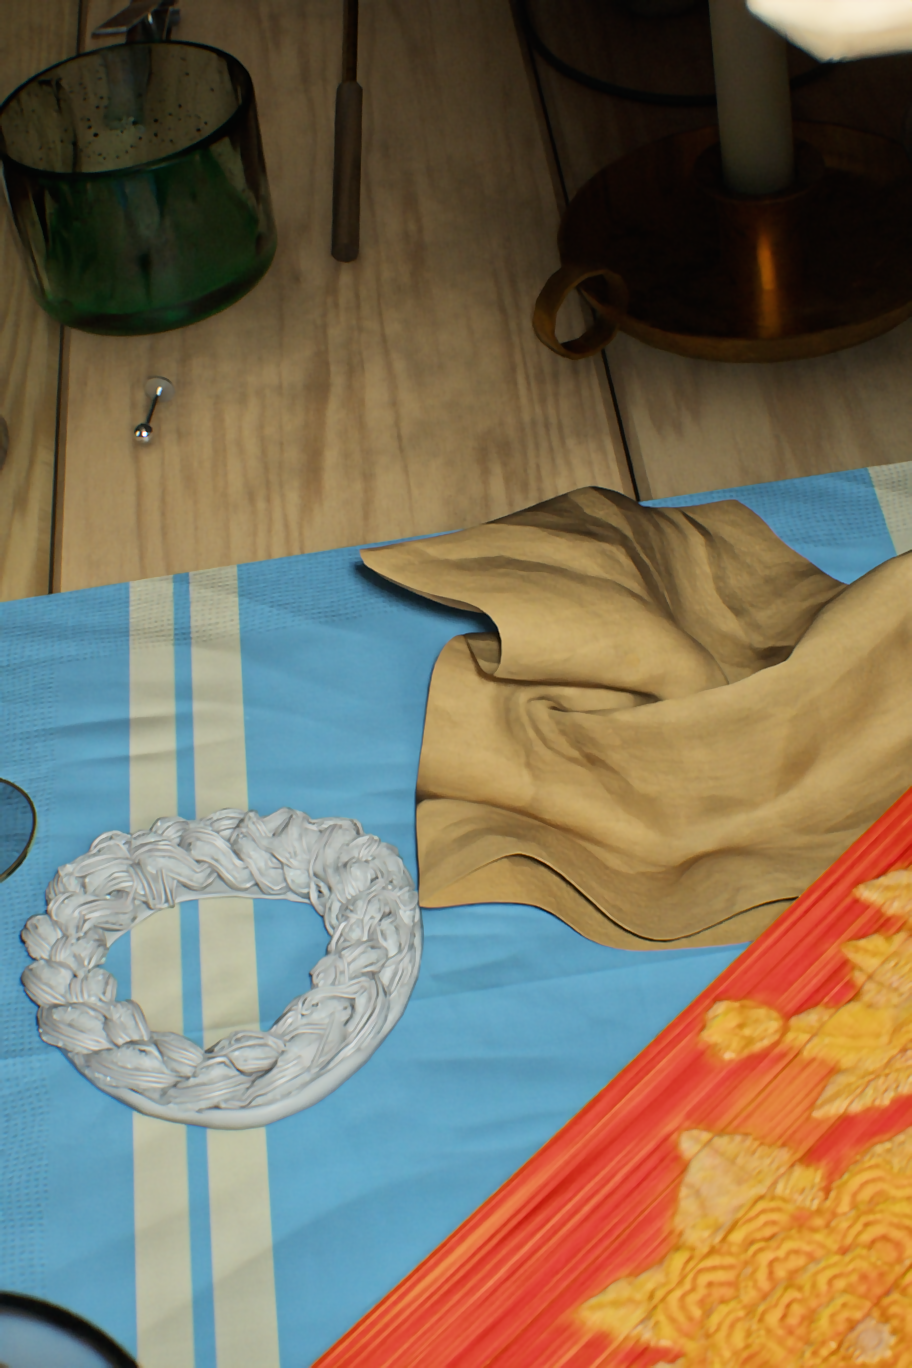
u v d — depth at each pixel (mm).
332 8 937
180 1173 558
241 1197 552
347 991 567
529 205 822
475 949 596
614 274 740
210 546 716
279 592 696
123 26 871
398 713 657
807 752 603
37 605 705
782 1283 427
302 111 884
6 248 843
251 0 950
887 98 847
